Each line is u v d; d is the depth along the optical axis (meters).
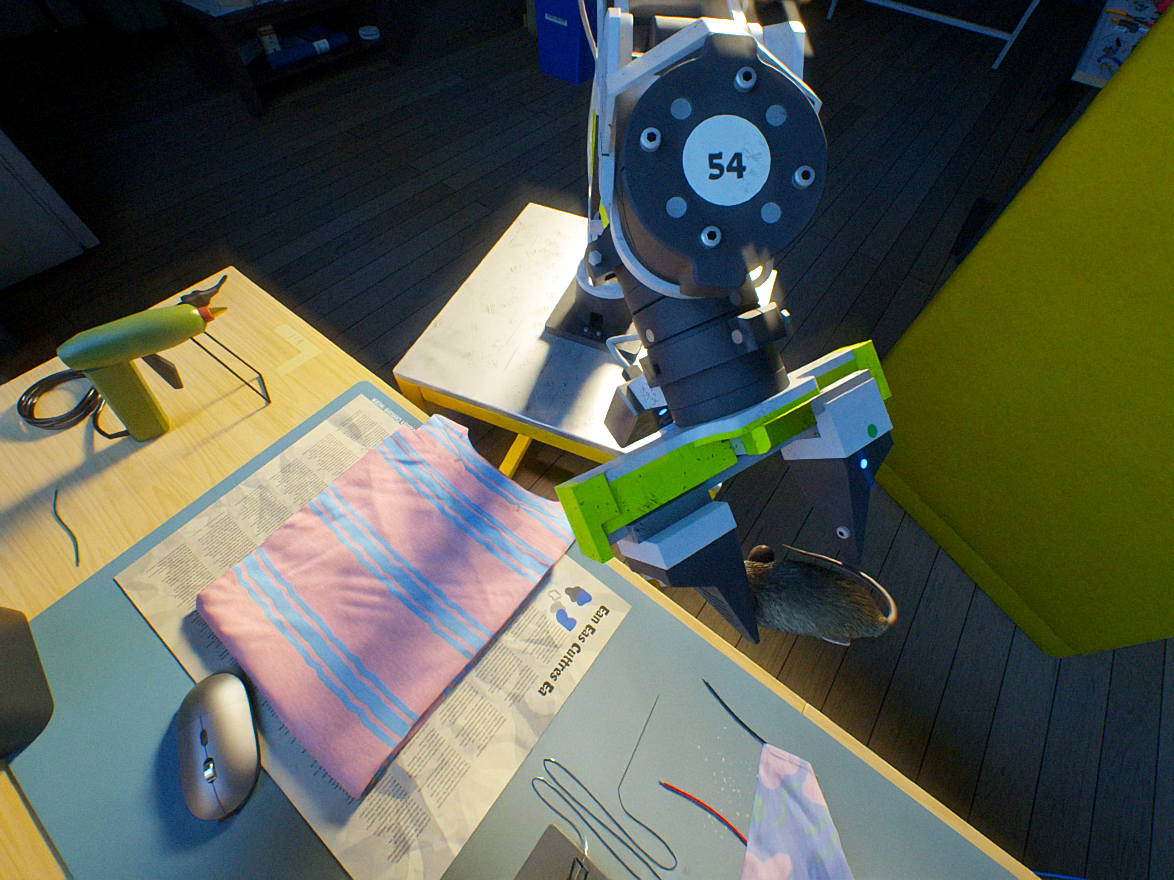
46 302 1.750
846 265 2.126
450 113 2.680
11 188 1.614
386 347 1.720
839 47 3.558
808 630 0.223
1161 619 1.006
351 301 1.836
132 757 0.407
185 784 0.389
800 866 0.388
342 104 2.672
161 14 2.761
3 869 0.365
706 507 0.209
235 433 0.587
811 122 0.145
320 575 0.489
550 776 0.416
